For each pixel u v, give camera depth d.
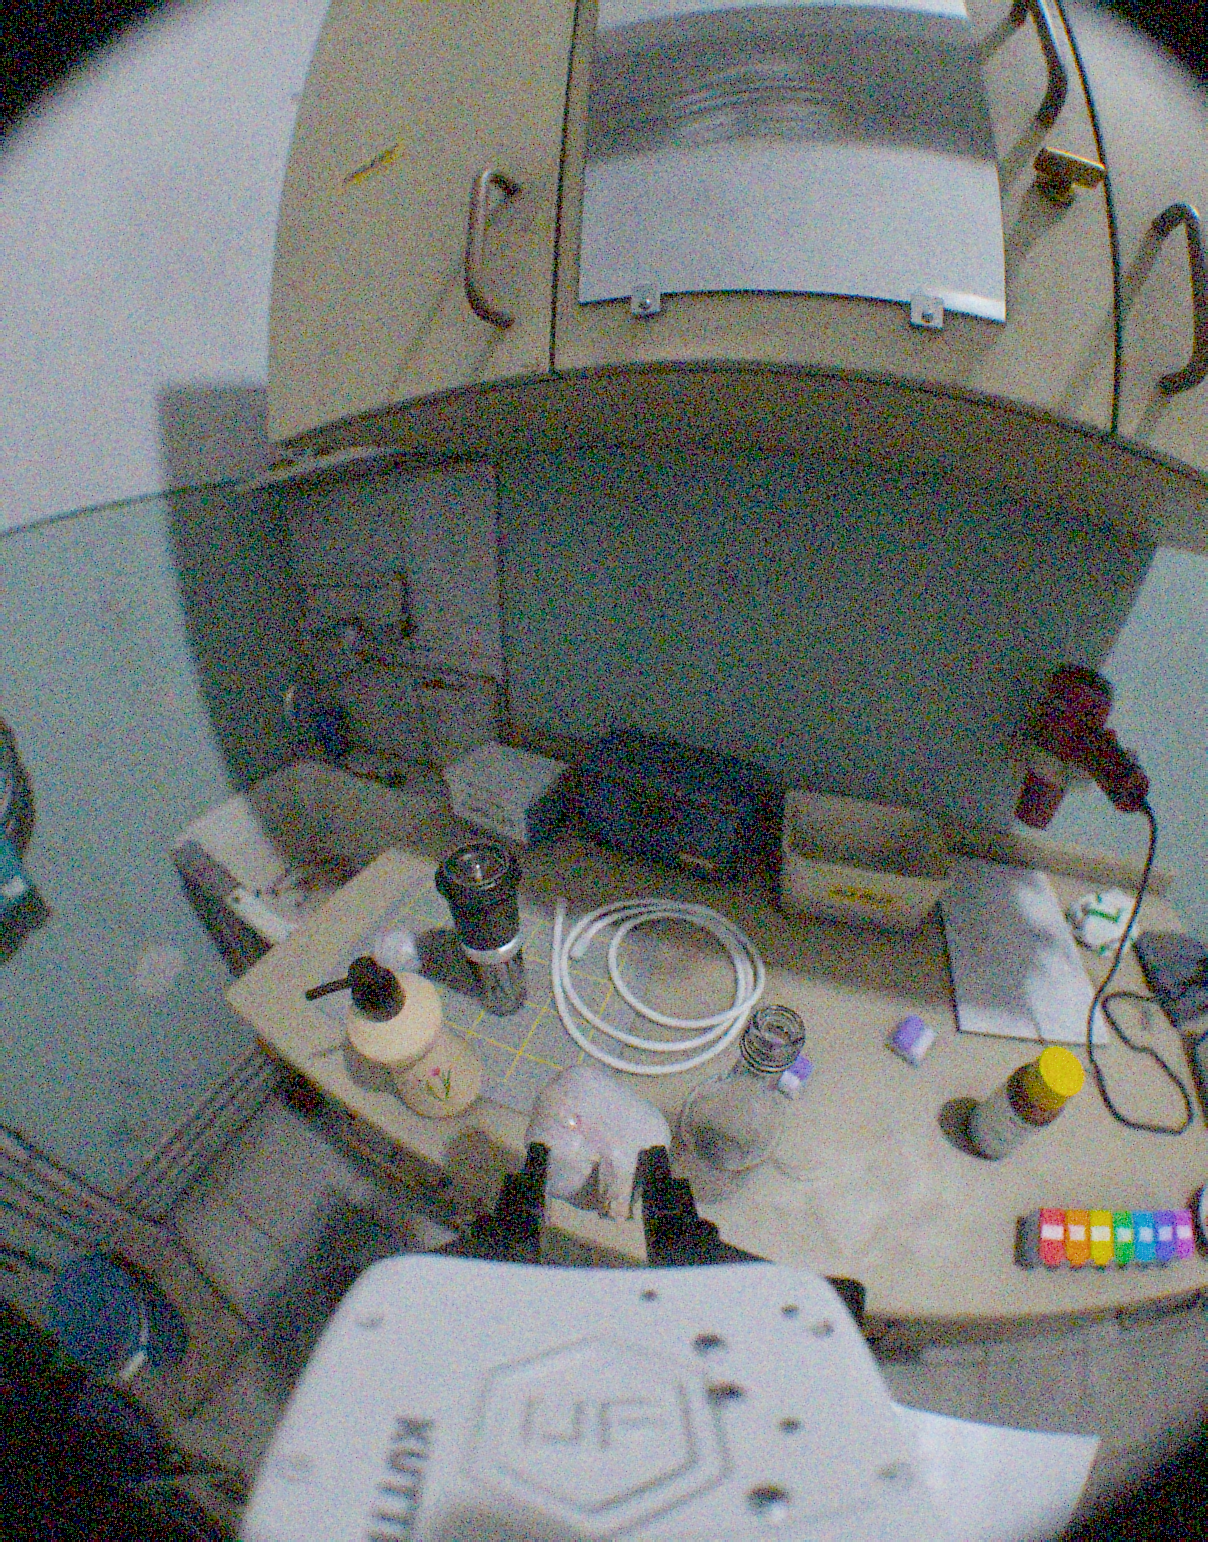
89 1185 0.413
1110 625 0.428
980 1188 0.244
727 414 0.320
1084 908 0.470
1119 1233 0.153
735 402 0.278
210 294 0.454
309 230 0.209
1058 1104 0.220
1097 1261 0.143
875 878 0.468
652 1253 0.101
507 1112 0.329
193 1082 0.737
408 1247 0.702
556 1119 0.148
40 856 0.453
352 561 0.806
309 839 0.970
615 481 0.597
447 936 0.484
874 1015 0.409
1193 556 0.336
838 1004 0.424
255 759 0.891
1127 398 0.124
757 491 0.542
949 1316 0.166
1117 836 0.520
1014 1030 0.362
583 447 0.575
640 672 0.711
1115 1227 0.159
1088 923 0.445
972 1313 0.160
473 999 0.420
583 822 0.640
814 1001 0.429
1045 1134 0.267
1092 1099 0.280
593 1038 0.393
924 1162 0.276
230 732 0.820
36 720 0.434
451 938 0.483
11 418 0.251
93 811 0.552
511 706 0.825
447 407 0.291
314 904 0.816
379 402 0.268
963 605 0.505
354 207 0.194
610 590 0.671
